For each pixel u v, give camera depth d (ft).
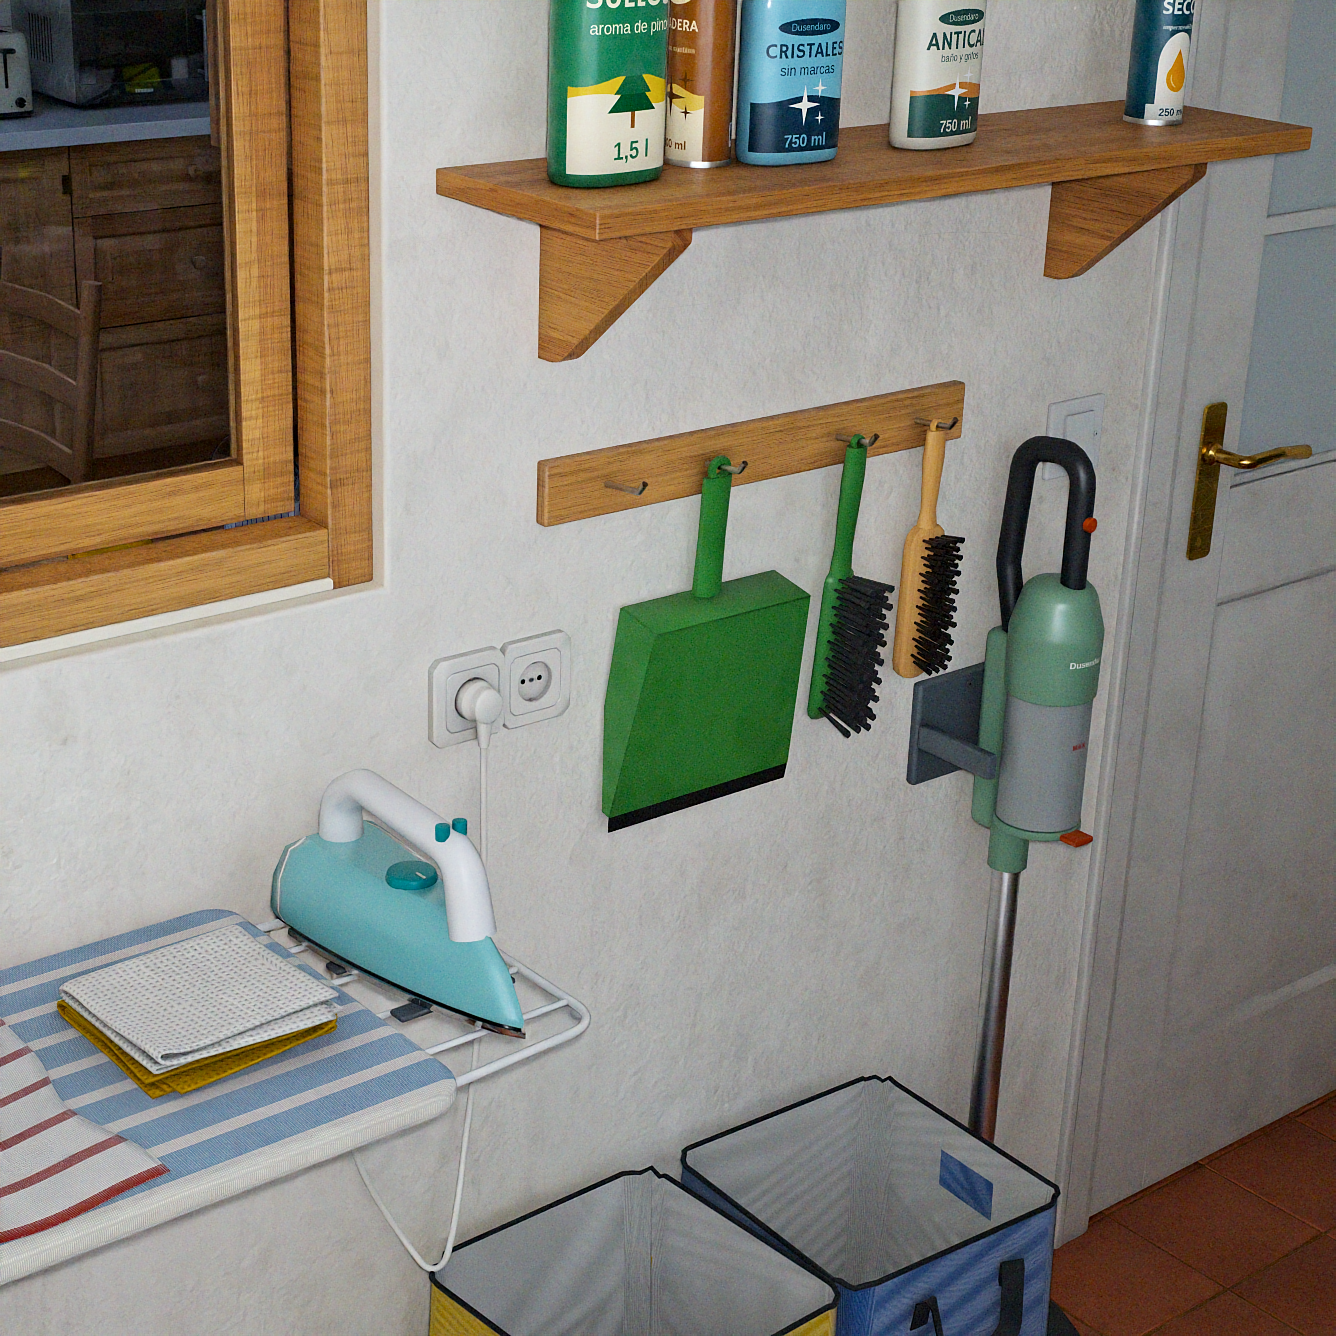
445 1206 7.802
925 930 8.984
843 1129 8.704
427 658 7.056
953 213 7.903
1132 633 9.183
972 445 8.316
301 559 6.742
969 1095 9.491
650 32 6.282
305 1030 5.897
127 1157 5.417
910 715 8.547
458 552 7.009
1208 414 9.114
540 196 6.212
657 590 7.567
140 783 6.547
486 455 6.966
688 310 7.293
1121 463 8.880
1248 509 9.501
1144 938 9.961
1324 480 9.781
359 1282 7.658
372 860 6.406
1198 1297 9.887
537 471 7.096
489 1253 7.724
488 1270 7.745
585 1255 8.049
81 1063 5.793
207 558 6.542
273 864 6.924
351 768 7.000
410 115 6.447
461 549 7.013
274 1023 5.811
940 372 8.098
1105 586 9.046
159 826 6.630
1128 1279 9.986
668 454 7.349
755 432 7.557
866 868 8.651
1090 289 8.465
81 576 6.329
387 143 6.430
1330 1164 10.851
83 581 6.319
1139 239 8.553
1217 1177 10.719
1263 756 10.136
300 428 6.778
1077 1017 9.765
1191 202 8.617
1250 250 8.997
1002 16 7.769
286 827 6.913
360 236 6.541
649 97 6.347
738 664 7.640
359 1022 6.020
